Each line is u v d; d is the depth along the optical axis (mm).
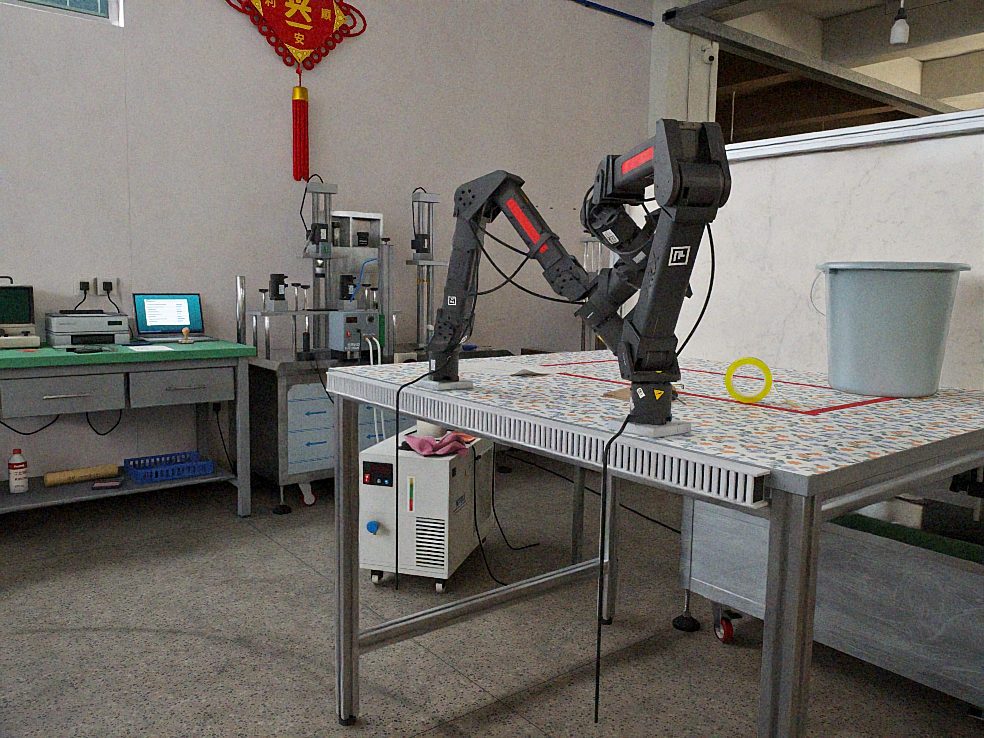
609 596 2529
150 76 3782
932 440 1130
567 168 5539
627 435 1128
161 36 3794
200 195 3984
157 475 3604
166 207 3887
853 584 2069
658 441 1088
